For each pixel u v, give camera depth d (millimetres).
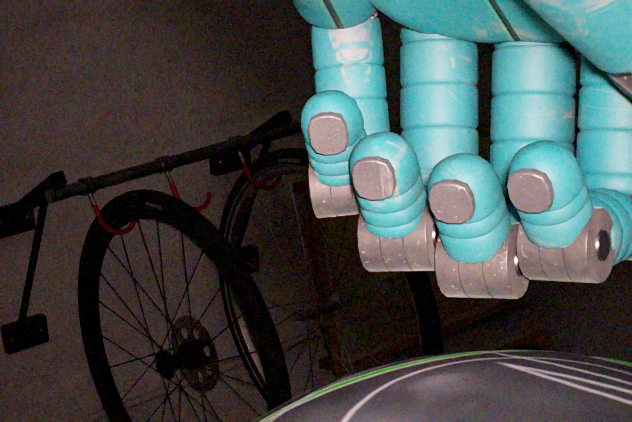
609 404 537
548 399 537
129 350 3970
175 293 4040
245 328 4008
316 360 4315
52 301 3831
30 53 3667
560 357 575
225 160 4038
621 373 562
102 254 3665
